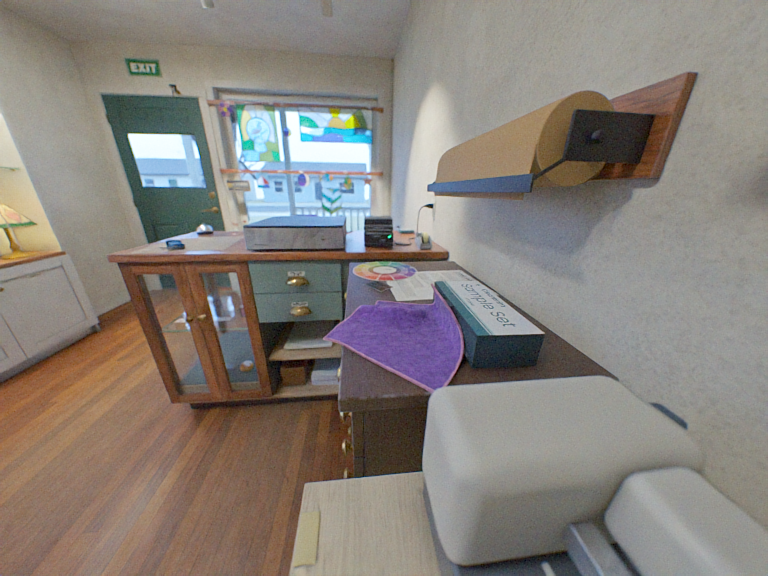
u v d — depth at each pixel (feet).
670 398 1.056
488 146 1.549
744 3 0.817
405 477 1.136
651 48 1.089
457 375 1.227
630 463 0.598
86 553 2.633
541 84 1.748
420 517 0.994
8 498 3.082
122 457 3.614
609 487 0.596
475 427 0.666
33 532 2.780
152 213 8.799
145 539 2.760
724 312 0.891
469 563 0.662
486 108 2.488
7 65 5.688
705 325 0.943
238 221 9.278
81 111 7.306
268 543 2.757
